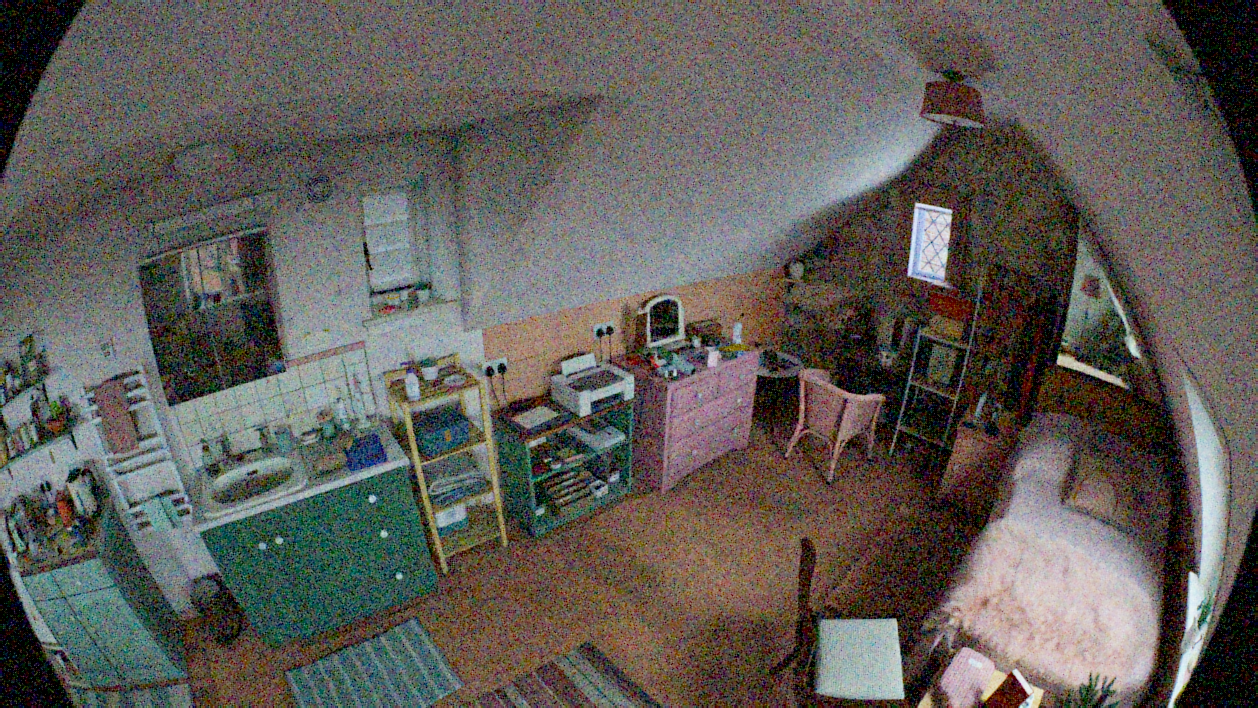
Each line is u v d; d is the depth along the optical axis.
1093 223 1.643
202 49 0.500
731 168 2.081
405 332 2.283
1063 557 1.364
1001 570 1.408
